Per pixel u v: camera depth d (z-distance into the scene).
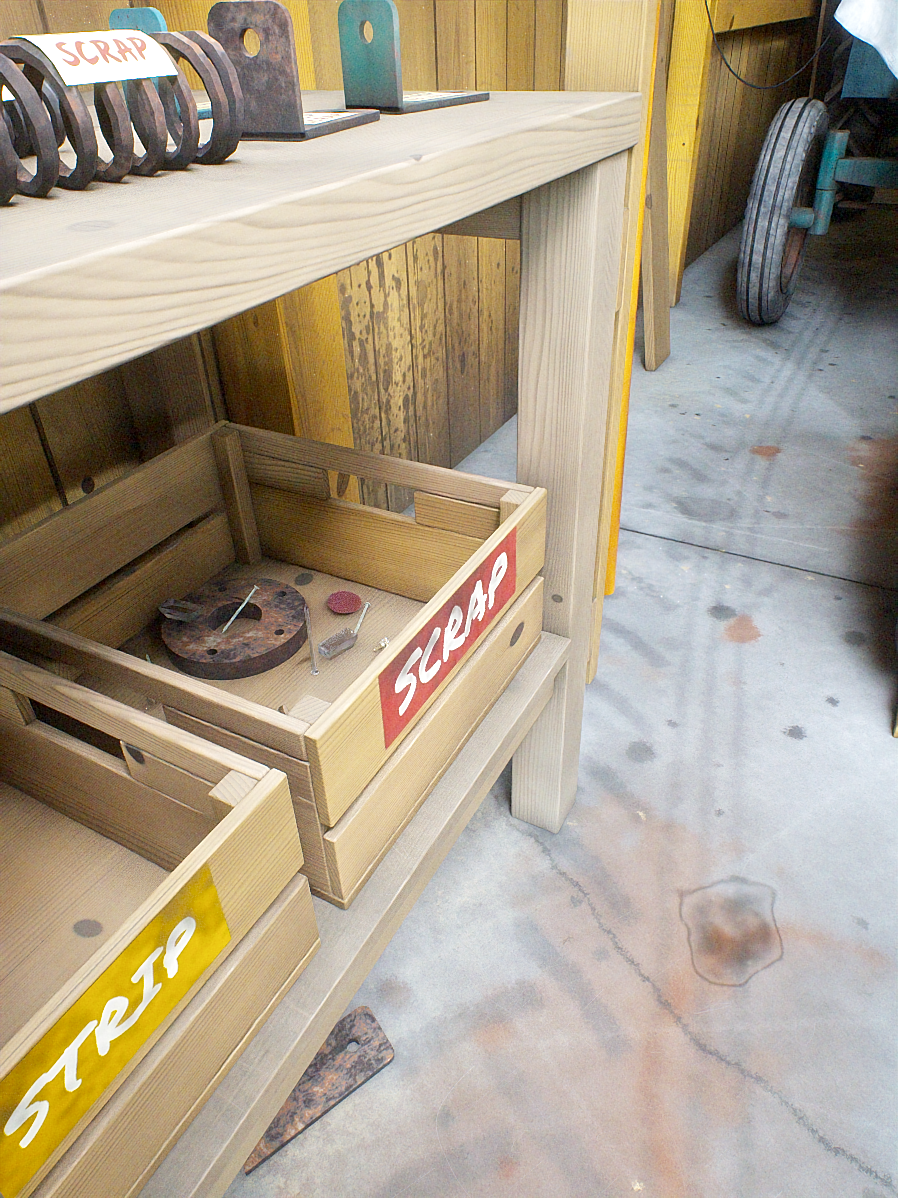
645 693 1.369
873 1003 0.938
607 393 0.841
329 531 1.001
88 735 0.728
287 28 0.479
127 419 1.147
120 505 0.888
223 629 0.955
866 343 2.676
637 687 1.381
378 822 0.679
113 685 0.887
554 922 1.035
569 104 0.639
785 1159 0.816
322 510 0.988
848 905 1.040
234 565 1.072
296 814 0.625
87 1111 0.448
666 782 1.212
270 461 0.987
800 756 1.244
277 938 0.580
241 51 0.496
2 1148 0.399
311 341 1.228
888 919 1.022
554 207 0.708
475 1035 0.925
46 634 0.669
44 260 0.281
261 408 1.267
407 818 0.731
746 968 0.977
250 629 0.919
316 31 1.273
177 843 0.650
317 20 1.269
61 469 1.075
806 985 0.958
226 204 0.353
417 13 1.478
